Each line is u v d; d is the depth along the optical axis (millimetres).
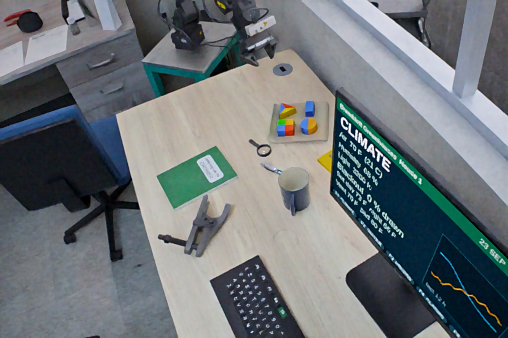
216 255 1148
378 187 861
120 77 2178
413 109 1101
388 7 2530
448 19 2999
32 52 2012
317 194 1234
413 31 2734
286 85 1564
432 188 701
